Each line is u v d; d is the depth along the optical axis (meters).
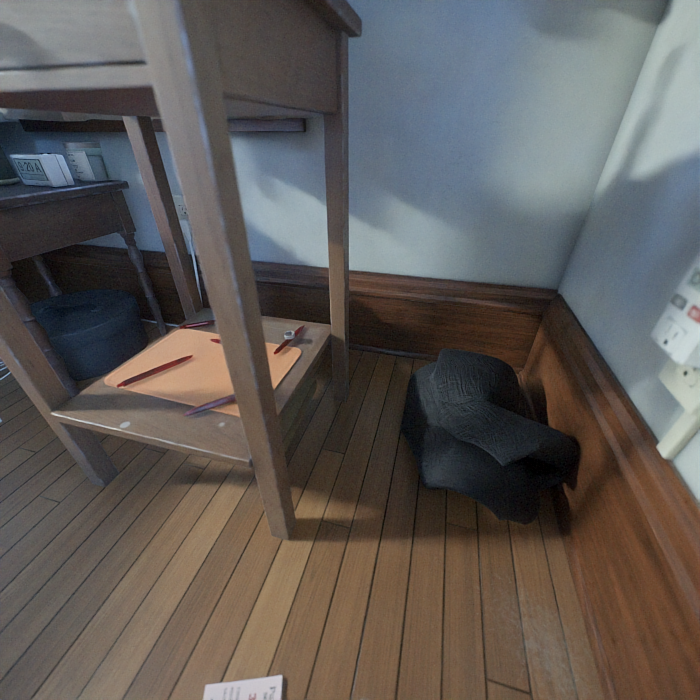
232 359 0.368
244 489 0.670
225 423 0.528
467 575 0.540
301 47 0.386
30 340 0.504
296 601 0.509
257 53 0.307
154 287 1.200
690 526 0.355
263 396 0.402
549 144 0.709
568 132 0.690
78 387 0.938
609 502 0.485
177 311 1.235
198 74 0.230
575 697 0.423
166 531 0.598
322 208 0.908
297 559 0.559
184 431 0.513
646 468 0.427
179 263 0.777
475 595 0.516
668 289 0.459
